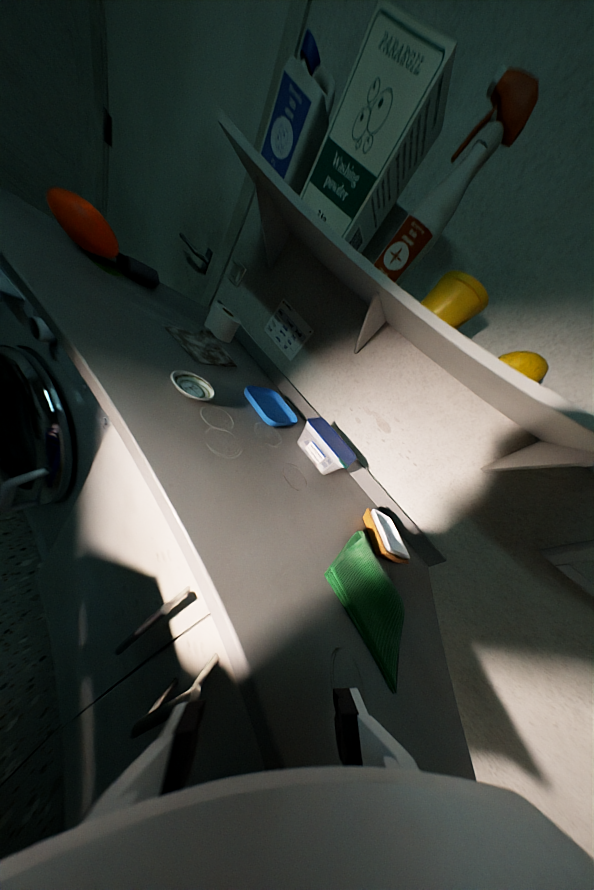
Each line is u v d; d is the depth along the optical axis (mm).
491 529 618
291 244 821
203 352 651
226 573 283
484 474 609
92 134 1316
